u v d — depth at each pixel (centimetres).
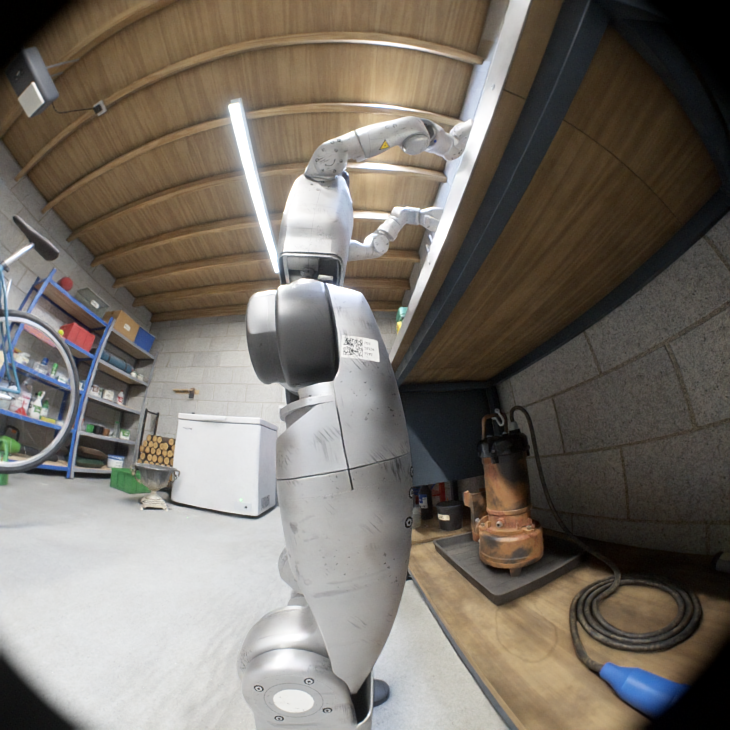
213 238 181.5
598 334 47.1
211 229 158.8
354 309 17.3
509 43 6.8
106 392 176.2
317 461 12.7
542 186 20.7
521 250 32.3
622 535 28.5
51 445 43.9
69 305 119.5
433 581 43.6
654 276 25.3
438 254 34.9
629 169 12.9
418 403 100.0
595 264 31.5
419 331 57.5
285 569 25.3
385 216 170.1
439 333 60.5
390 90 83.7
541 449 69.8
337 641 8.3
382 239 63.6
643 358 32.3
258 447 164.9
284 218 32.3
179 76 51.2
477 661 15.2
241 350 264.0
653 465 26.1
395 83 79.2
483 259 30.8
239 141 93.4
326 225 33.0
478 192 23.8
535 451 47.9
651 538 20.0
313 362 17.2
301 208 33.0
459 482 135.3
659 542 17.5
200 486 145.3
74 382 61.0
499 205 21.9
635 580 13.8
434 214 63.3
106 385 186.5
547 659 10.4
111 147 70.3
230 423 171.4
